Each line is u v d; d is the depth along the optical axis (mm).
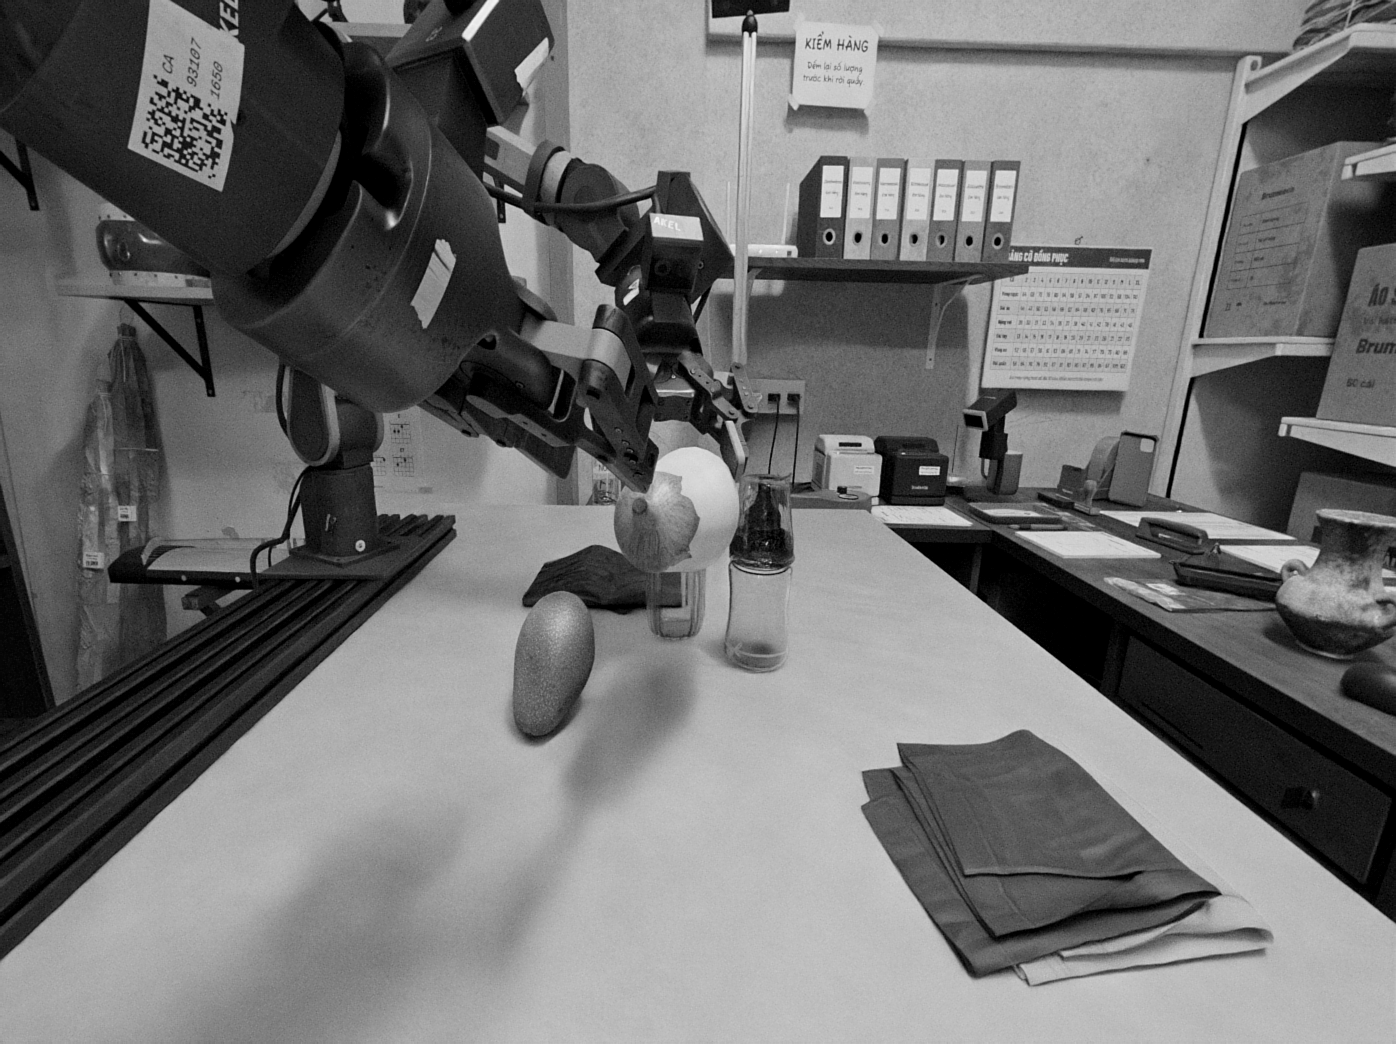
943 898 321
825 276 1496
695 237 442
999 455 1480
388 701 496
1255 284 1488
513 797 394
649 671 551
